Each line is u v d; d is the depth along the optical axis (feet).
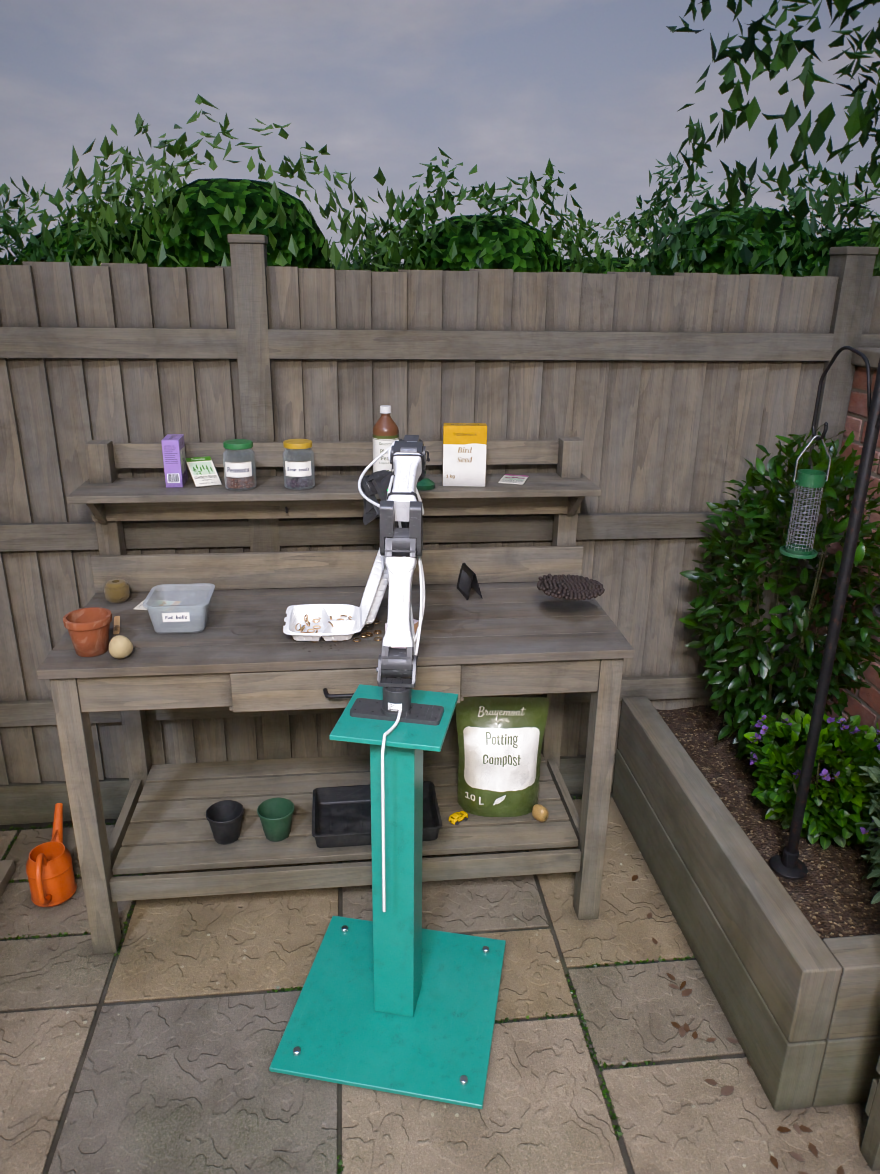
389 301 7.689
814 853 7.066
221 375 7.739
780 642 7.347
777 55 12.896
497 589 8.152
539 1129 5.942
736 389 8.358
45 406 7.656
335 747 9.229
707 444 8.510
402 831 6.166
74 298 7.389
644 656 9.291
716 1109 6.104
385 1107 6.082
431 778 8.661
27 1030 6.652
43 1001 6.914
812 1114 6.078
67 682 6.480
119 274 7.370
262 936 7.625
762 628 8.995
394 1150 5.785
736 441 8.536
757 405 8.409
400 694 5.863
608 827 9.203
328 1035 6.599
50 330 7.370
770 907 6.218
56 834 8.363
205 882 7.335
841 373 8.309
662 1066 6.430
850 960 5.745
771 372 8.336
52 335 7.386
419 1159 5.729
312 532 8.267
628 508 8.667
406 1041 6.558
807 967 5.682
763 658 7.636
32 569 8.164
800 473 6.368
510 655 6.775
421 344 7.764
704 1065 6.443
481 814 8.062
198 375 7.740
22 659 8.498
